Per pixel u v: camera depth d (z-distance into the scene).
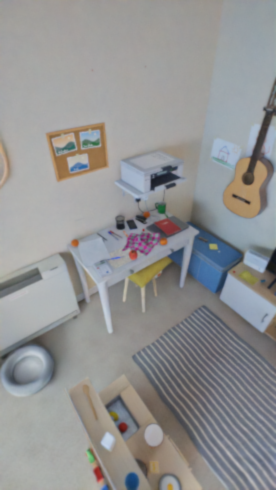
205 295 2.459
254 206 1.926
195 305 2.367
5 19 1.045
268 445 1.513
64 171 1.600
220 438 1.548
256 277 2.018
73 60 1.294
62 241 1.911
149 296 2.460
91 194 1.837
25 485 1.383
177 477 1.009
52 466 1.454
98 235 2.024
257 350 2.006
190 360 1.948
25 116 1.303
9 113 1.252
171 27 1.510
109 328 2.087
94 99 1.472
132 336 2.125
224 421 1.618
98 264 1.732
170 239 1.971
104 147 1.680
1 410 1.688
